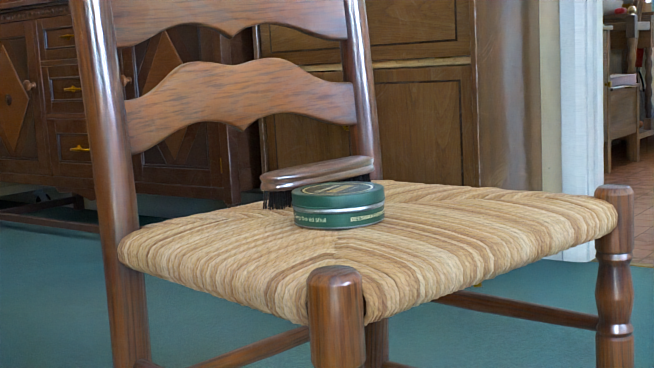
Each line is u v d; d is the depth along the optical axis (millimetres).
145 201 3621
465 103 2148
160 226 867
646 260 2407
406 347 1799
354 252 690
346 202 767
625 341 906
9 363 1840
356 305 598
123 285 863
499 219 804
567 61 2359
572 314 951
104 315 2165
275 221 829
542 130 2459
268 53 2541
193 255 750
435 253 695
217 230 818
